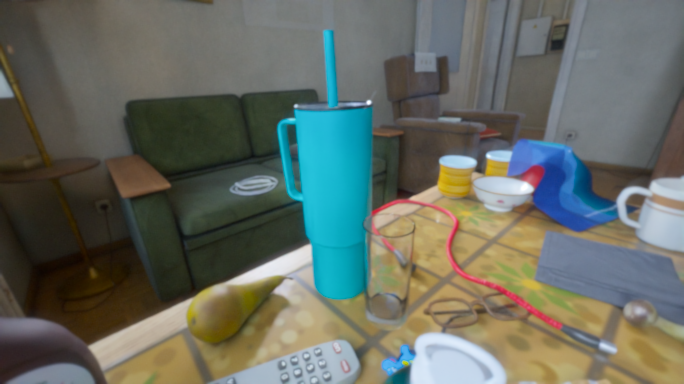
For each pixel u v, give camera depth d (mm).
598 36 2679
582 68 2814
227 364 312
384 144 1946
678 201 450
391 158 1978
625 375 286
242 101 1935
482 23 3952
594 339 310
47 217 1580
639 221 508
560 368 294
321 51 2425
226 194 1402
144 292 1433
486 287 407
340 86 2646
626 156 2746
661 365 294
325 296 397
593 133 2876
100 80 1579
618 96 2682
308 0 2238
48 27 1413
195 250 1269
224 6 1875
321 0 2309
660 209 469
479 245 507
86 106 1568
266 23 2074
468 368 144
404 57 2078
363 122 312
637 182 2519
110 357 326
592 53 2729
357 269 381
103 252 1773
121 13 1567
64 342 185
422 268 453
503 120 2212
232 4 1902
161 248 1159
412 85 2218
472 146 1798
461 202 680
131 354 331
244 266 1451
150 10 1641
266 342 336
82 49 1505
